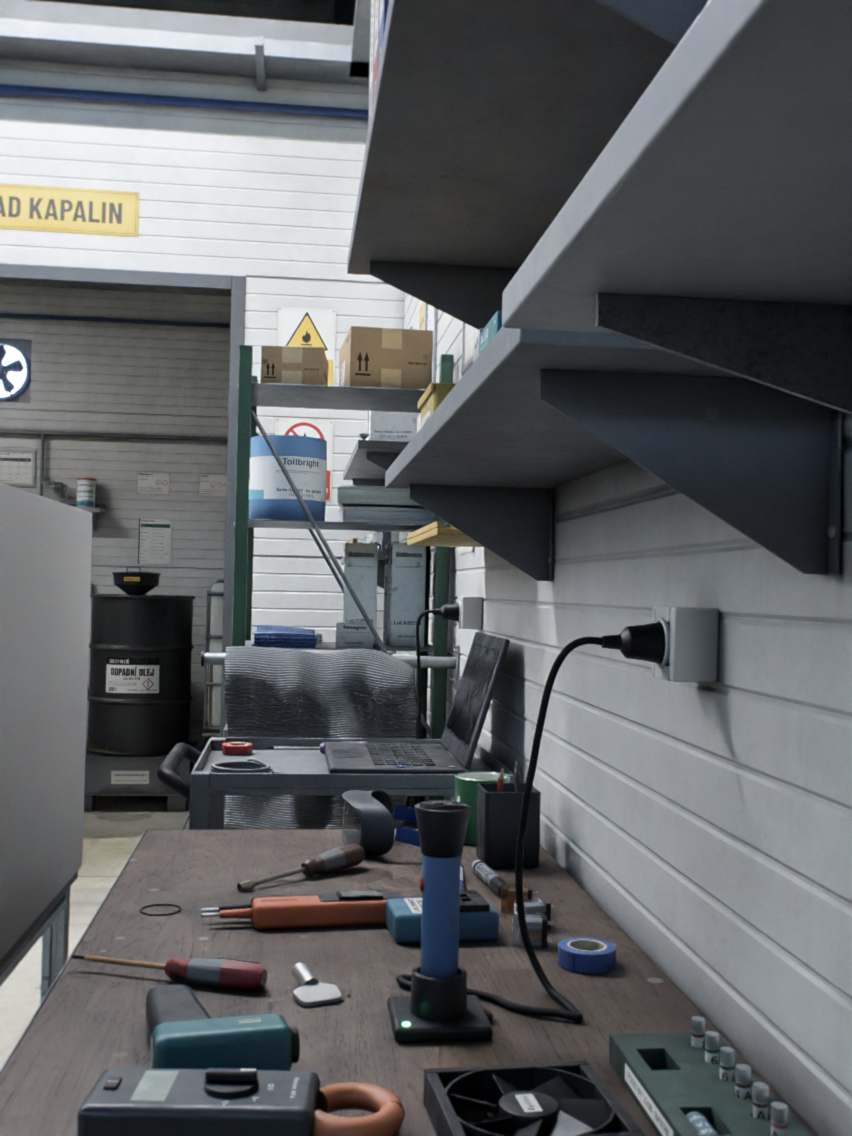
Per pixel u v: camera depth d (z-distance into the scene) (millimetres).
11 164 4123
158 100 4144
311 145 4243
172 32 3975
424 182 1363
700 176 384
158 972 1102
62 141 4145
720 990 1015
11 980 3669
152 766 6411
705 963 1060
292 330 4221
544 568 1712
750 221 429
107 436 7617
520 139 1228
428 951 973
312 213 4239
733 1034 984
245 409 2714
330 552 2741
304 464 2808
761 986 928
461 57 1043
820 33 286
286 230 4227
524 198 1411
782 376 544
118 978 1083
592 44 1013
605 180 409
